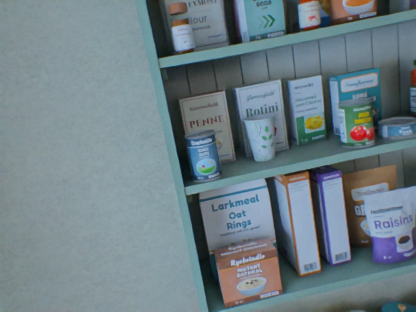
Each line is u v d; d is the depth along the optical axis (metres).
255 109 0.948
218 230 0.969
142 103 1.036
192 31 0.784
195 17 0.836
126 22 0.986
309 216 0.941
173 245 1.142
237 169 0.882
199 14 0.836
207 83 1.040
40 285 1.101
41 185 1.041
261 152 0.904
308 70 1.078
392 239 0.954
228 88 1.052
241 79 1.053
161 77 0.757
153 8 0.977
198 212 1.118
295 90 0.971
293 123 1.000
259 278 0.902
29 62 0.971
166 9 0.831
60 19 0.961
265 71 1.059
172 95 1.031
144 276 1.148
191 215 1.116
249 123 0.890
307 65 1.075
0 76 0.968
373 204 0.953
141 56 1.009
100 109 1.022
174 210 1.118
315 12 0.797
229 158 0.957
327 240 0.982
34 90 0.986
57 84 0.992
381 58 1.106
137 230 1.113
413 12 0.816
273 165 0.863
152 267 1.146
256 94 0.941
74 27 0.970
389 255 0.968
